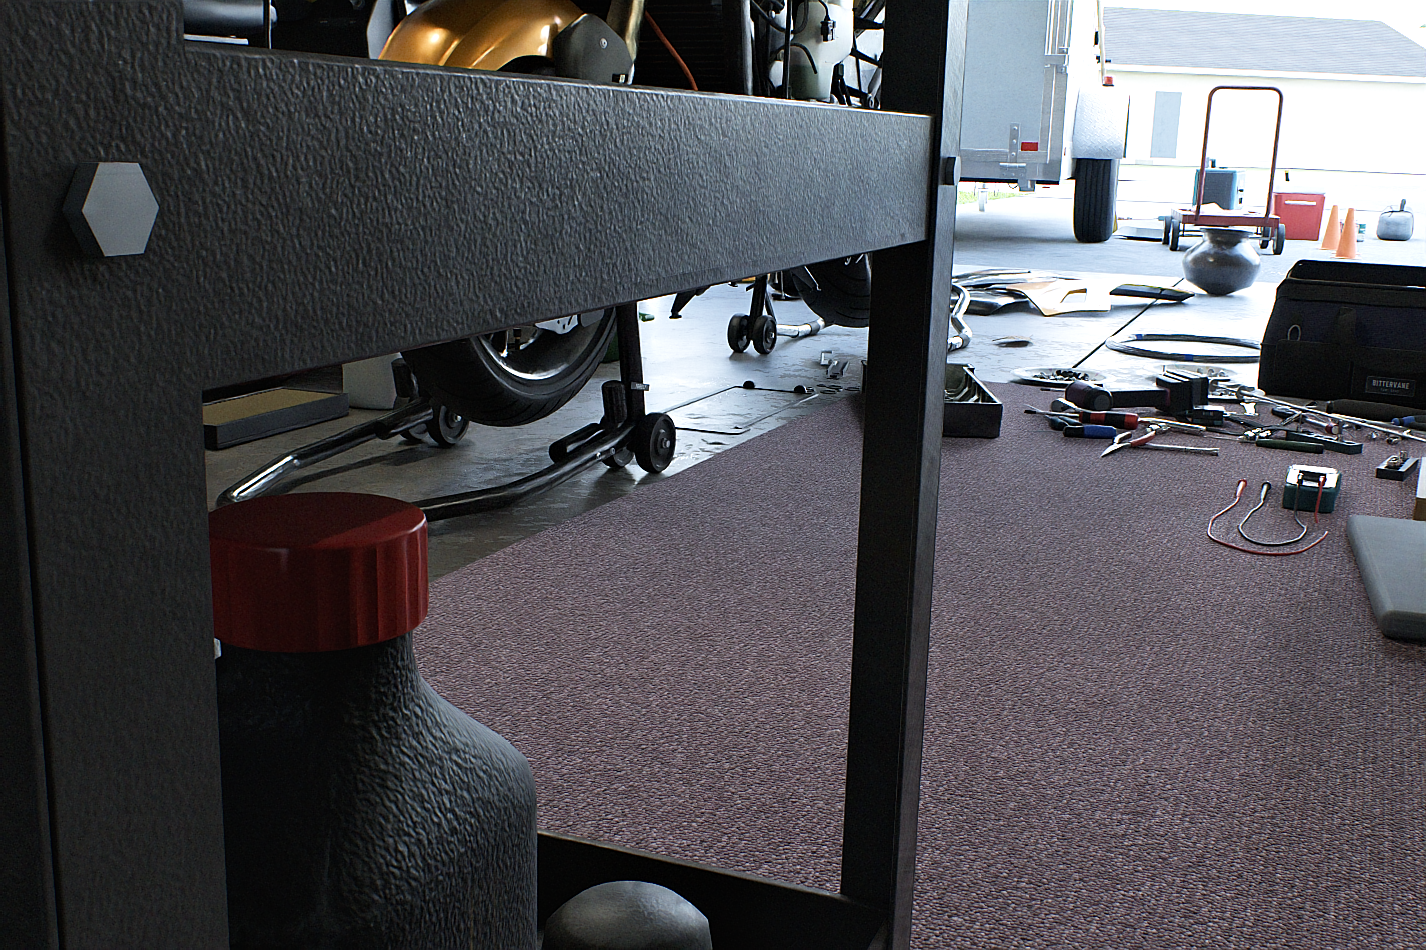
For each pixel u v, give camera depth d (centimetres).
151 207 17.6
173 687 19.3
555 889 69.2
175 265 18.5
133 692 18.6
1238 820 110.7
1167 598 164.9
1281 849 106.3
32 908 17.7
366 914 27.3
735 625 151.6
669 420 221.2
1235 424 271.0
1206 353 368.2
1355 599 166.5
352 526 29.3
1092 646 148.4
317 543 28.0
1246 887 100.7
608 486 211.8
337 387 285.5
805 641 147.4
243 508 30.4
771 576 168.9
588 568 170.0
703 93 34.1
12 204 16.1
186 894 20.0
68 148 16.7
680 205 33.3
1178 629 154.4
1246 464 236.7
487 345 208.3
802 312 430.4
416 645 143.1
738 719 127.2
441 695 130.7
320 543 28.0
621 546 179.4
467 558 174.3
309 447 211.3
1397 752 124.2
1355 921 96.6
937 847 105.1
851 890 64.1
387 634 29.1
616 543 180.7
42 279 16.6
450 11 197.0
